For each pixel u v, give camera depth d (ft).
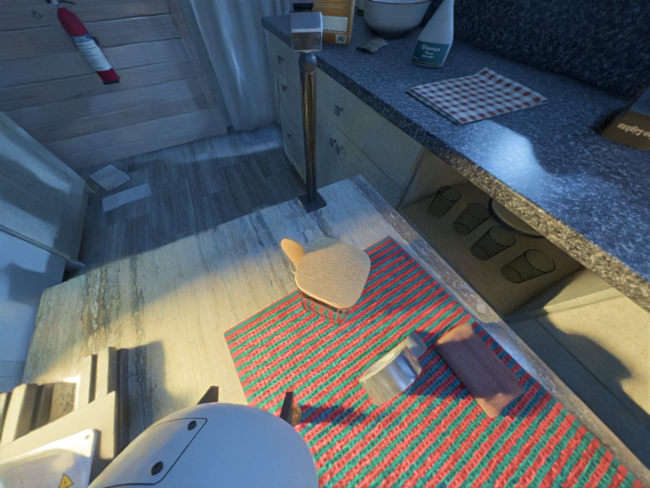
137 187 5.535
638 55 1.698
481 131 1.513
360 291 0.908
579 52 1.947
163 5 4.499
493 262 1.982
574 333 1.237
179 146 6.636
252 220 1.701
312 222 1.683
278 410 1.021
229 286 1.388
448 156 1.451
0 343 2.651
